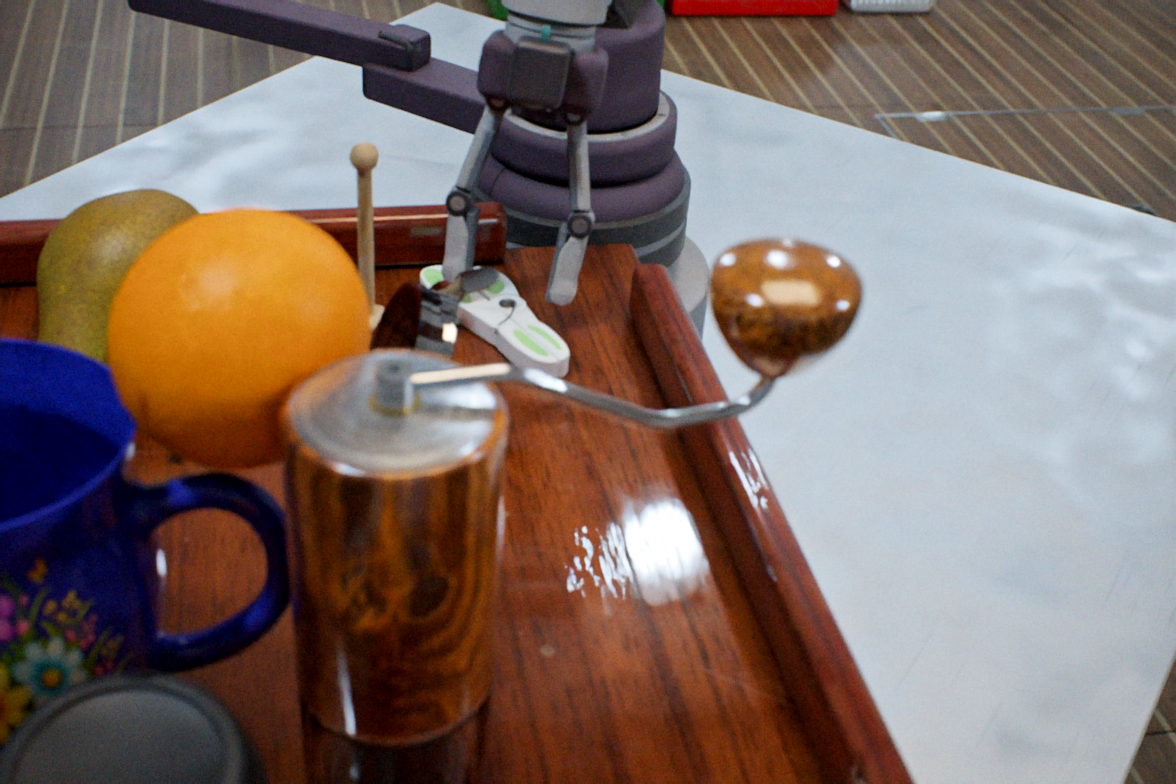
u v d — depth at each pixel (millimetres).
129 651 442
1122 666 706
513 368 399
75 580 416
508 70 643
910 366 910
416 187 1062
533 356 667
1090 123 2777
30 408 469
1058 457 842
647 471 621
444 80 916
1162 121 2806
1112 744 665
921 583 746
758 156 1140
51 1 2946
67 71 2676
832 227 1053
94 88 2624
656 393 669
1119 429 869
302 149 1101
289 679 512
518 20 637
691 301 870
